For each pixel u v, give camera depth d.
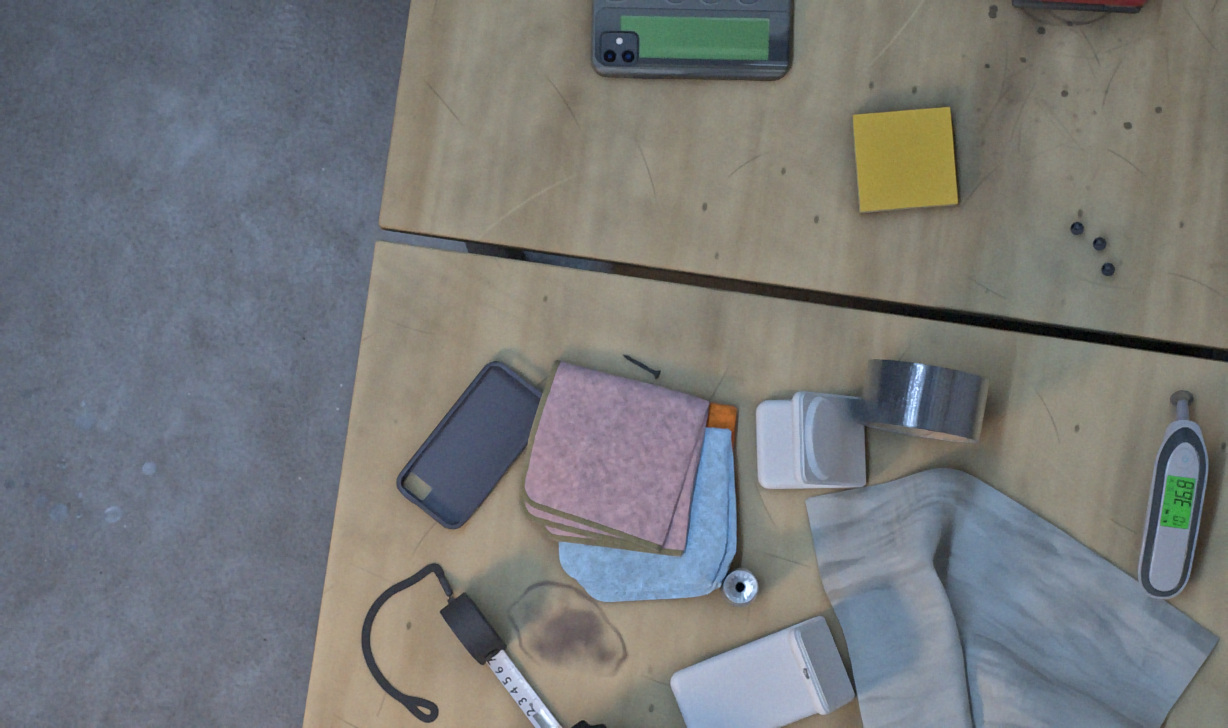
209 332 3.359
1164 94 2.627
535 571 2.611
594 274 2.620
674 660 2.608
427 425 2.615
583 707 2.607
